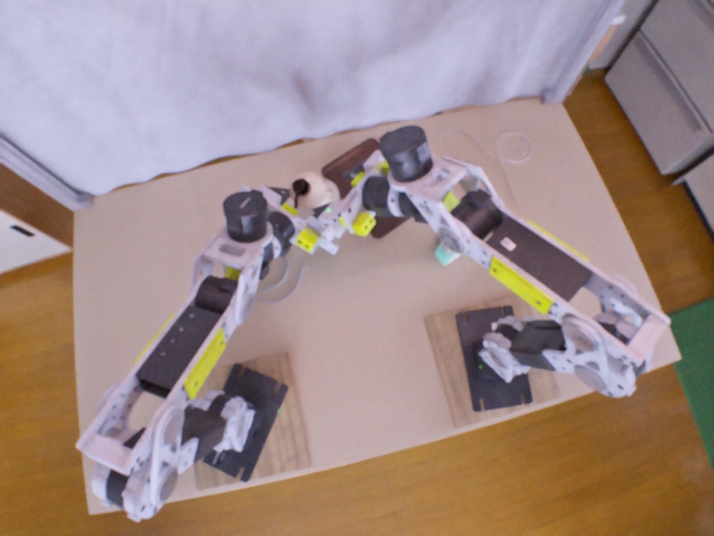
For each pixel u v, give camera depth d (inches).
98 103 27.97
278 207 25.07
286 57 29.26
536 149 38.52
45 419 59.69
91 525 54.44
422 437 30.28
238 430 24.51
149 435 14.23
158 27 23.75
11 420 59.53
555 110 40.11
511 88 38.71
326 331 33.10
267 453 29.60
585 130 76.00
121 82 26.58
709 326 62.54
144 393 31.60
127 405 15.99
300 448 29.70
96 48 23.36
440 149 38.62
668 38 59.49
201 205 37.11
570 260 16.50
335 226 23.11
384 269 34.75
